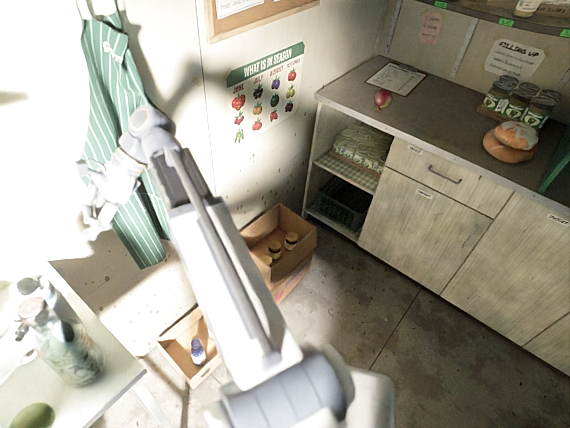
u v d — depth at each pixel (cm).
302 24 136.5
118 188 66.3
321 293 197.4
